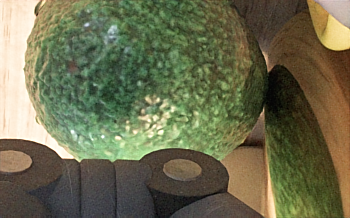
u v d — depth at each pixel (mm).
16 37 335
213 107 252
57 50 244
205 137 258
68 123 250
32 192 173
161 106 243
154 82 241
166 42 242
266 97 309
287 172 253
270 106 297
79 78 242
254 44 274
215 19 254
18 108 354
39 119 269
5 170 178
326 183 234
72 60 242
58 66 244
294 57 301
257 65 273
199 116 250
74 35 242
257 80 276
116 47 239
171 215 181
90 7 243
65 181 179
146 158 190
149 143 250
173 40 243
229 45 254
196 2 252
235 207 178
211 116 254
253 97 275
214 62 249
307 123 263
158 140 250
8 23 331
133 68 239
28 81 259
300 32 311
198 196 179
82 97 243
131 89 240
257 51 279
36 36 255
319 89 273
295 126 267
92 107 243
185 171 187
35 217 169
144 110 243
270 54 325
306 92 277
